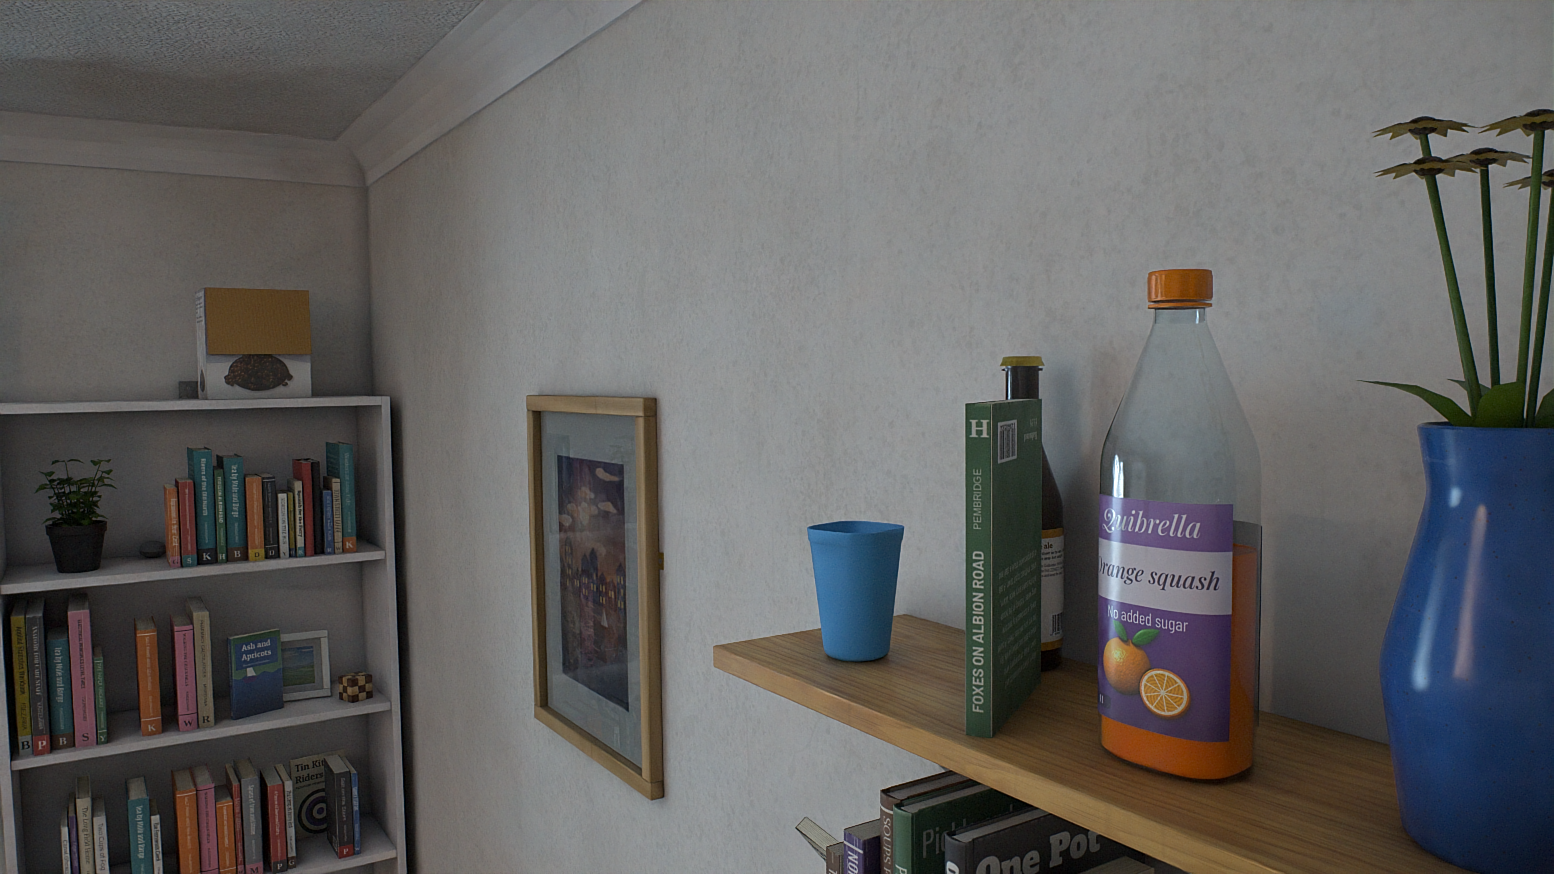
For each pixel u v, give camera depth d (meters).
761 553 1.192
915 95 0.949
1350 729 0.642
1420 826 0.475
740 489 1.224
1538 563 0.439
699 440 1.299
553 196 1.654
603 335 1.519
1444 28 0.582
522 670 1.853
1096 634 0.803
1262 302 0.681
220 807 2.301
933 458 0.948
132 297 2.404
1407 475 0.609
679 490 1.347
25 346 2.297
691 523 1.324
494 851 2.027
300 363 2.387
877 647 0.820
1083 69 0.792
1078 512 0.813
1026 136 0.842
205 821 2.282
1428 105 0.591
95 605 2.356
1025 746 0.631
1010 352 0.866
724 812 1.284
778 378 1.150
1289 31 0.657
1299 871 0.466
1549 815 0.437
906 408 0.976
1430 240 0.593
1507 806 0.442
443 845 2.323
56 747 2.134
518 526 1.841
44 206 2.306
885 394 1.001
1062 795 0.570
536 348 1.737
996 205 0.872
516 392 1.823
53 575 2.152
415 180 2.297
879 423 1.010
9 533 2.265
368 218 2.666
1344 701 0.645
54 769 2.324
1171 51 0.728
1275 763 0.596
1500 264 0.564
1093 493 0.801
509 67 1.767
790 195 1.118
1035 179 0.836
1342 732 0.645
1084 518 0.809
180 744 2.457
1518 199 0.555
